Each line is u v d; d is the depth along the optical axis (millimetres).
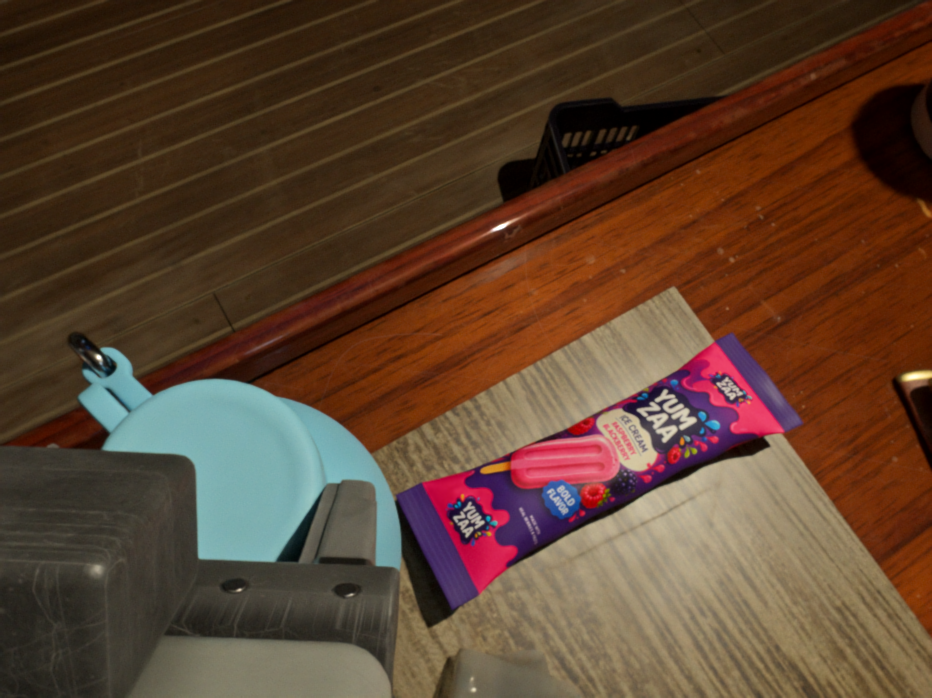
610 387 433
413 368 427
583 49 1485
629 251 469
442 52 1445
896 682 393
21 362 1153
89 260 1222
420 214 1317
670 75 1486
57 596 93
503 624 382
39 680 96
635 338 446
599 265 463
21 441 362
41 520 102
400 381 424
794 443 436
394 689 366
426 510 384
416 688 368
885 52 522
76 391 1147
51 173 1269
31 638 94
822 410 445
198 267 1238
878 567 414
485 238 428
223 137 1329
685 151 474
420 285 426
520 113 1415
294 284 1246
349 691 107
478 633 379
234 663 110
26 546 95
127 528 102
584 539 402
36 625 94
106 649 96
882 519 426
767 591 402
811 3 1595
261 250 1261
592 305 453
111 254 1230
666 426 392
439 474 405
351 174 1330
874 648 398
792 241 485
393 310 438
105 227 1245
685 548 406
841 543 416
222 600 126
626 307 455
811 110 524
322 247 1275
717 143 493
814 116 523
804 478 427
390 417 416
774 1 1586
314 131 1353
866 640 399
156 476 116
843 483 431
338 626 121
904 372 453
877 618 404
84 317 1188
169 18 1405
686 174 494
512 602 386
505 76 1442
